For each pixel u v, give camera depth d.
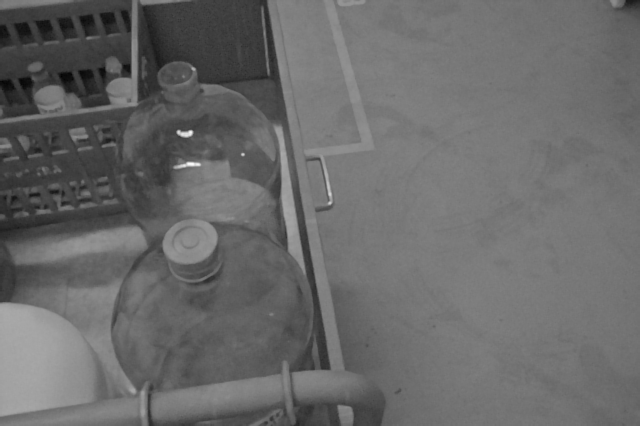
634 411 1.603
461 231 1.957
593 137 2.196
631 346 1.713
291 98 1.163
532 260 1.887
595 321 1.760
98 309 1.178
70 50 1.371
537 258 1.892
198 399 0.426
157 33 1.415
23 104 1.469
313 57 2.484
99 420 0.419
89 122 1.097
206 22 1.411
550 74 2.403
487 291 1.824
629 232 1.946
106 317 1.167
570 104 2.300
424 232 1.956
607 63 2.438
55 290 1.204
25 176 1.181
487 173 2.101
